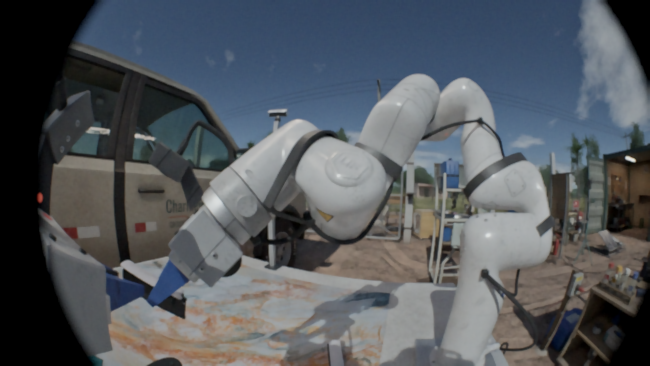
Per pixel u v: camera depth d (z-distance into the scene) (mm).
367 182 169
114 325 119
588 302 360
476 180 296
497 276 230
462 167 4045
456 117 377
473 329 225
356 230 223
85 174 271
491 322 218
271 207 168
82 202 251
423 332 405
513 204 273
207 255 124
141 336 163
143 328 191
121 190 506
